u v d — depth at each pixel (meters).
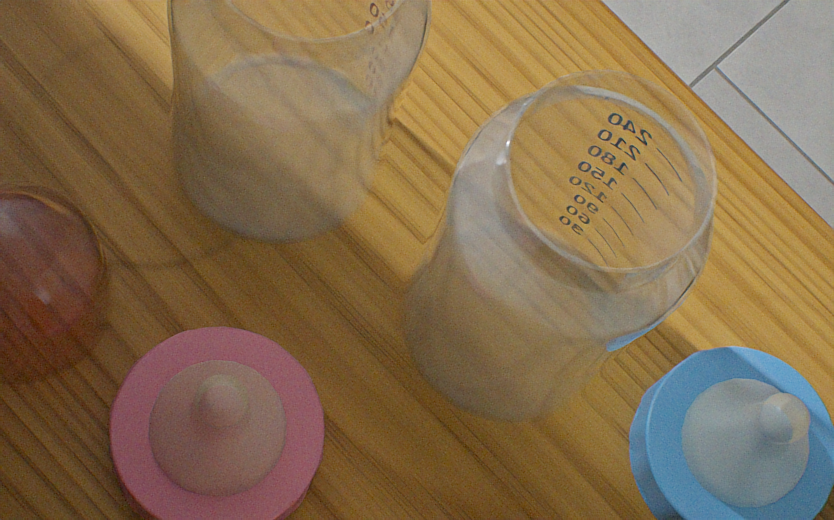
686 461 0.434
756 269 0.477
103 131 0.455
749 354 0.448
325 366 0.443
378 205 0.462
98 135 0.455
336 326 0.447
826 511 0.454
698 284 0.472
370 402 0.441
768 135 1.441
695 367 0.444
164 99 0.462
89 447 0.424
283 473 0.413
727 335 0.468
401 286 0.455
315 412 0.420
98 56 0.463
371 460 0.436
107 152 0.453
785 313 0.473
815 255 0.482
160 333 0.438
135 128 0.457
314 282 0.451
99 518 0.418
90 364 0.431
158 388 0.415
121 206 0.449
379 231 0.460
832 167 1.441
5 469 0.418
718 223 0.480
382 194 0.464
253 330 0.443
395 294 0.454
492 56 0.486
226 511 0.407
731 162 0.488
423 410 0.443
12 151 0.449
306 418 0.419
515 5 0.494
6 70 0.457
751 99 1.451
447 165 0.471
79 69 0.461
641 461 0.438
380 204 0.463
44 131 0.452
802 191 1.427
